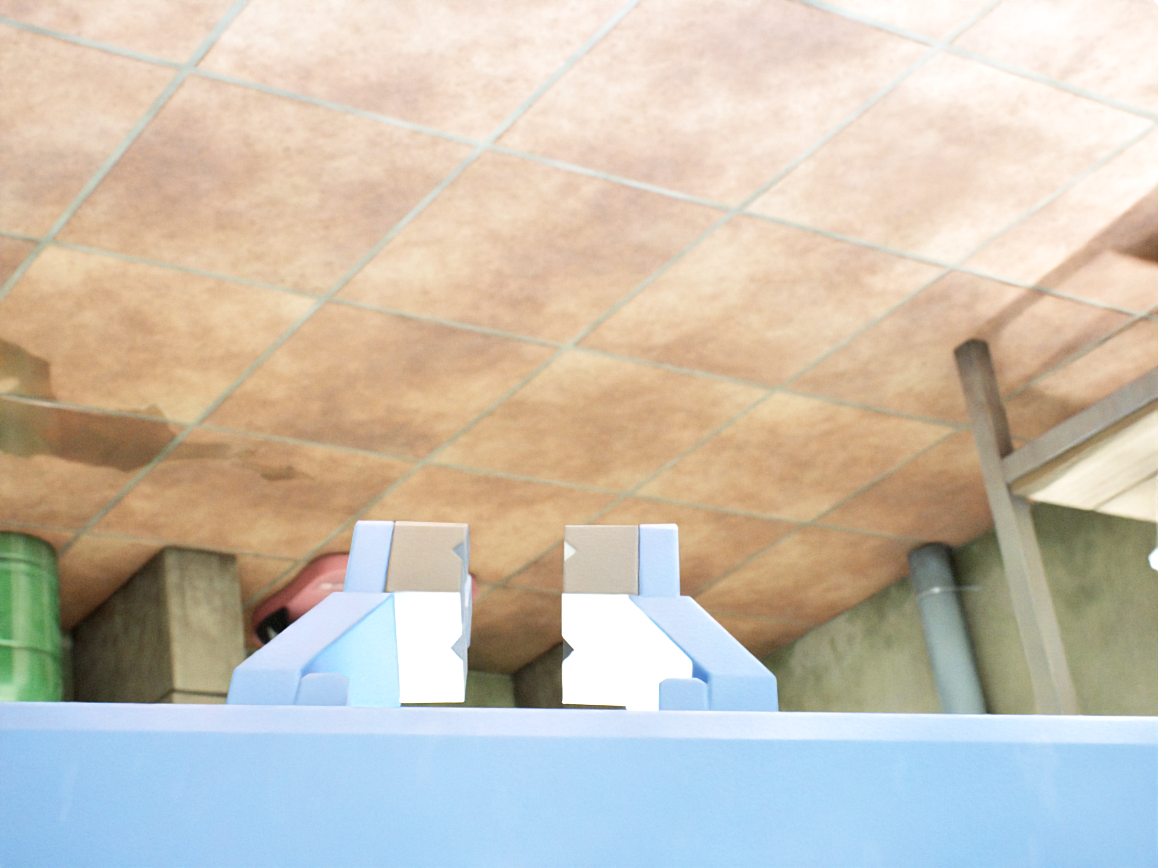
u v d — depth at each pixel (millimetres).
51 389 2368
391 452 2620
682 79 2015
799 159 2169
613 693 285
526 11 1892
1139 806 232
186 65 1896
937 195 2265
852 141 2150
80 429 2459
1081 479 2462
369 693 278
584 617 278
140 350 2320
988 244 2374
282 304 2277
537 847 227
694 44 1969
